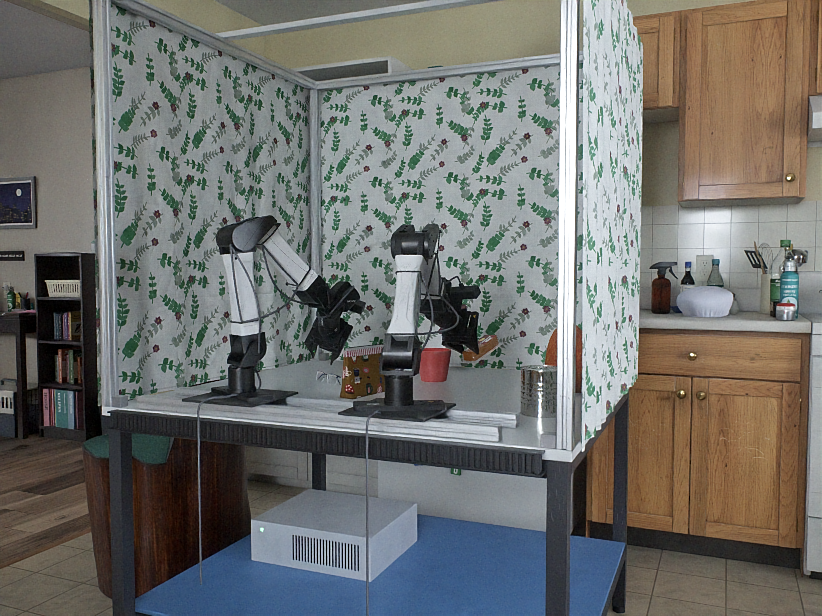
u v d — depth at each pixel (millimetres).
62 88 4960
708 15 2879
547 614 1414
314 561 2093
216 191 2232
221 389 1793
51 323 4853
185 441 2371
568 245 1355
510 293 2489
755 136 2840
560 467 1390
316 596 1937
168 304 2050
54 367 4882
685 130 2933
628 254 1994
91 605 2394
